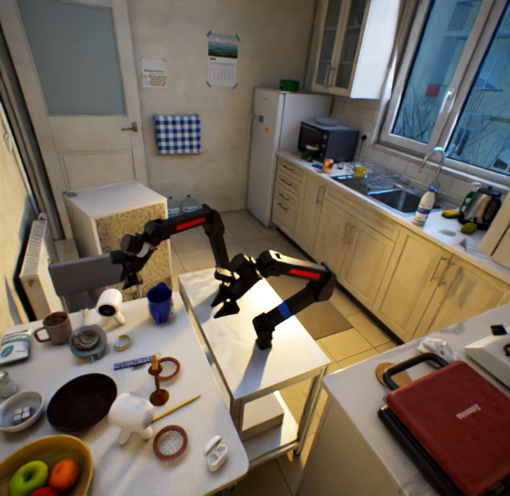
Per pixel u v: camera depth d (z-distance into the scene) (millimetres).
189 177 3493
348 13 2394
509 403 751
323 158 2842
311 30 3240
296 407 1783
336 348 2181
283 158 3096
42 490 691
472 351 981
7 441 837
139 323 1226
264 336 1162
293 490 1437
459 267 1684
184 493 765
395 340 2274
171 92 2981
